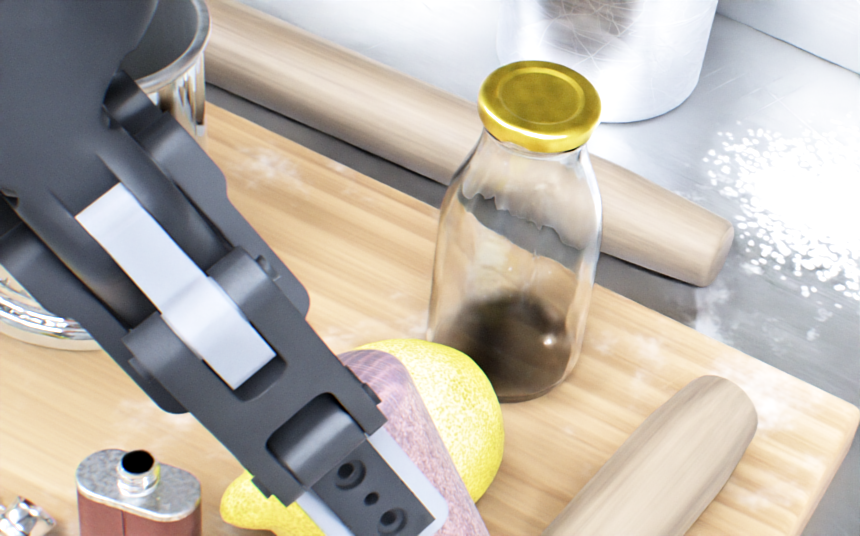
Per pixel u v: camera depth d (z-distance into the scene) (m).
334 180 0.854
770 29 1.030
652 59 0.933
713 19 1.036
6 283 0.757
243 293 0.326
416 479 0.409
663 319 0.830
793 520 0.765
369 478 0.394
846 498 0.814
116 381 0.754
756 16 1.029
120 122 0.382
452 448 0.682
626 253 0.872
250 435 0.346
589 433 0.777
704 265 0.862
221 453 0.738
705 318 0.874
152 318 0.326
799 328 0.881
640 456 0.723
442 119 0.881
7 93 0.324
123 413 0.744
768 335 0.874
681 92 0.967
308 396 0.350
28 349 0.758
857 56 1.016
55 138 0.330
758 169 0.955
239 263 0.327
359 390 0.359
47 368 0.753
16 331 0.756
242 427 0.343
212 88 0.924
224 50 0.898
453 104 0.887
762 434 0.793
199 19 0.727
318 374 0.349
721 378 0.763
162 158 0.361
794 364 0.864
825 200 0.946
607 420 0.783
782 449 0.789
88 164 0.335
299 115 0.900
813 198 0.946
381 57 0.963
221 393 0.335
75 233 0.334
